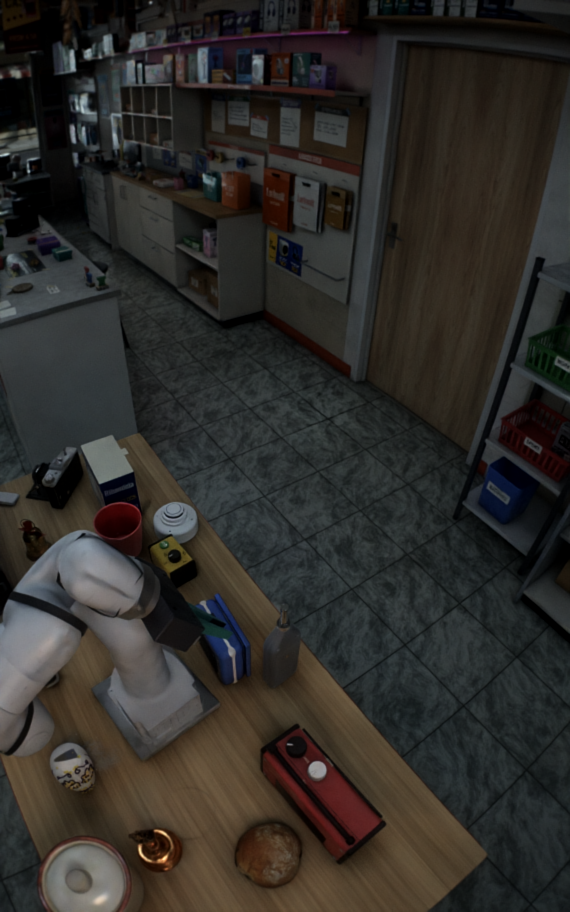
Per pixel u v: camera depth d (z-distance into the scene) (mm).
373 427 3040
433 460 2836
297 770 689
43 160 6719
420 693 1812
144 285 4556
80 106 5801
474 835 1406
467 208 2278
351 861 677
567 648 1946
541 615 2060
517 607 2108
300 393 3276
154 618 626
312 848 693
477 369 2620
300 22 2322
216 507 2504
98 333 2302
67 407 2421
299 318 3663
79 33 3332
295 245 3343
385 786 772
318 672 936
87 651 939
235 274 3661
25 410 2288
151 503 1249
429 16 1723
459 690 1819
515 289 2245
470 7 1570
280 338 3826
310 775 673
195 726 843
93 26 4438
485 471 2725
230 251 3521
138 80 3947
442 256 2524
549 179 1809
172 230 3953
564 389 1782
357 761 806
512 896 1241
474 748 1642
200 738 827
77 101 5567
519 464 2047
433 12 1706
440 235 2479
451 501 2597
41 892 502
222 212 3343
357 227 2839
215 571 1106
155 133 3925
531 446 1990
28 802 708
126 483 1131
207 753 807
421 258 2645
